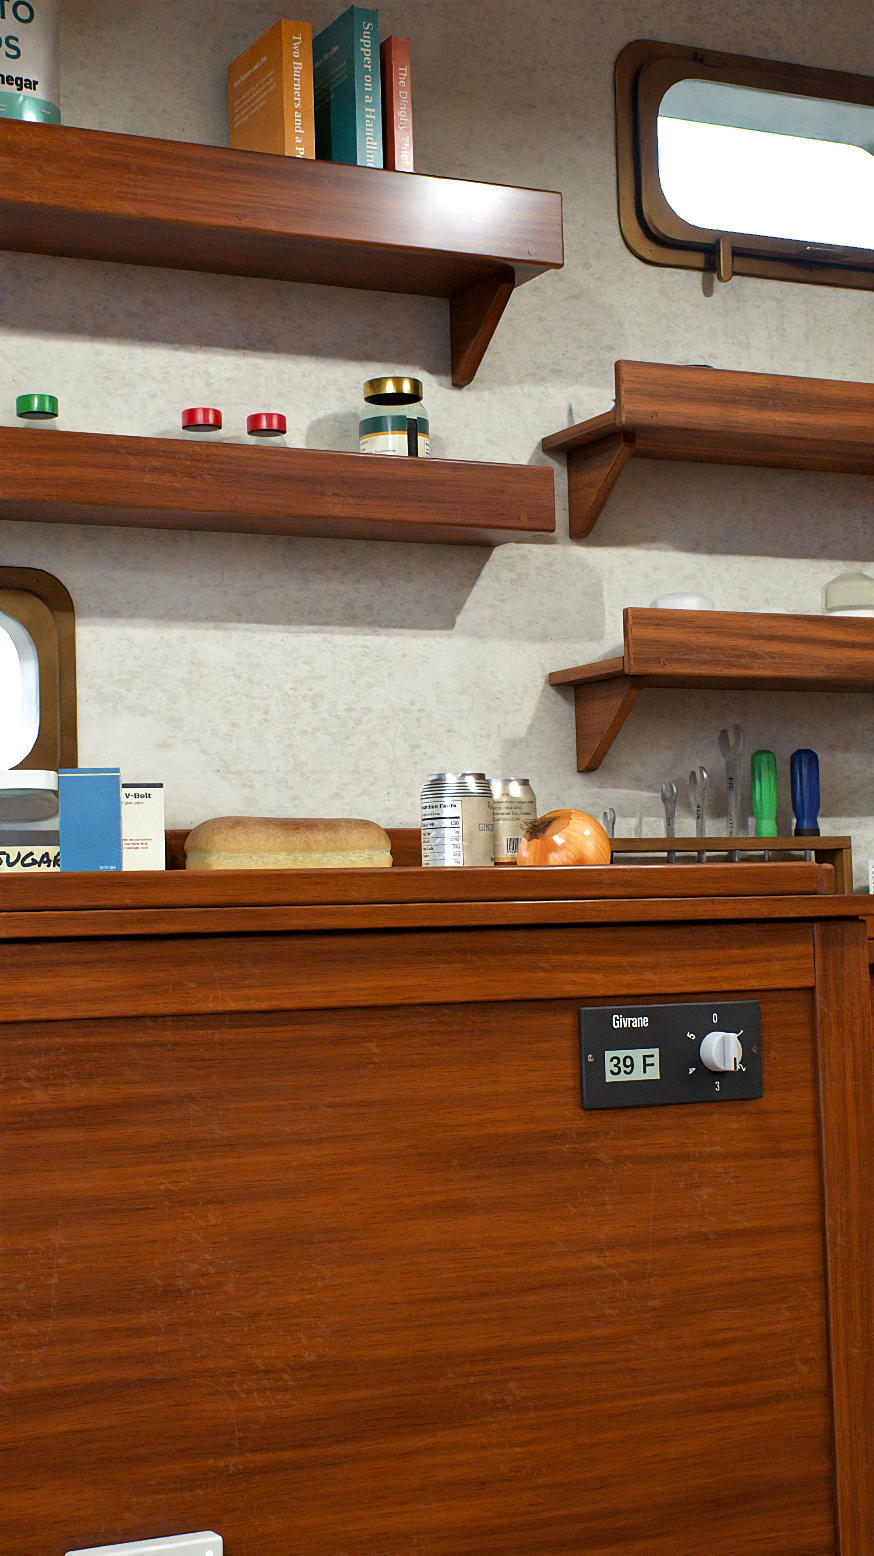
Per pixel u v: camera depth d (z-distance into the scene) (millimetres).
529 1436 1846
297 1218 1773
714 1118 1943
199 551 2445
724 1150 1945
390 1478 1791
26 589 2340
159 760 2408
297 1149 1777
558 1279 1868
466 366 2564
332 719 2498
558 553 2636
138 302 2435
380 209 2375
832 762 2782
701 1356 1921
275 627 2476
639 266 2712
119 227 2308
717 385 2539
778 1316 1957
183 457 2299
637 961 1913
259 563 2474
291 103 2355
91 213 2243
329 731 2495
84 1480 1686
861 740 2803
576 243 2676
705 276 2751
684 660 2495
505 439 2616
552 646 2624
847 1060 1998
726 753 2656
